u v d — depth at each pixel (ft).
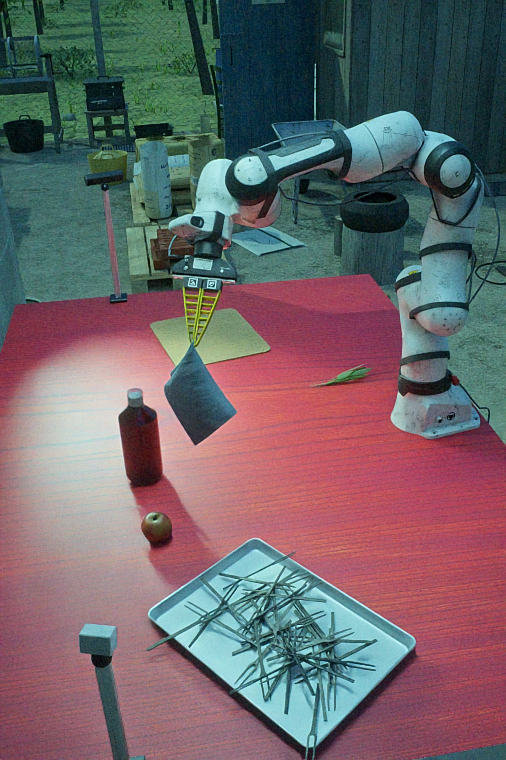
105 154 22.506
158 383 6.949
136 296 8.776
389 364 7.129
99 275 16.440
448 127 21.899
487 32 20.755
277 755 3.654
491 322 13.744
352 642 4.144
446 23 20.456
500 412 11.054
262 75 23.543
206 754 3.670
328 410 6.443
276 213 5.055
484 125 22.051
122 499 5.461
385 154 4.917
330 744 3.696
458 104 21.615
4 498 5.511
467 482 5.506
